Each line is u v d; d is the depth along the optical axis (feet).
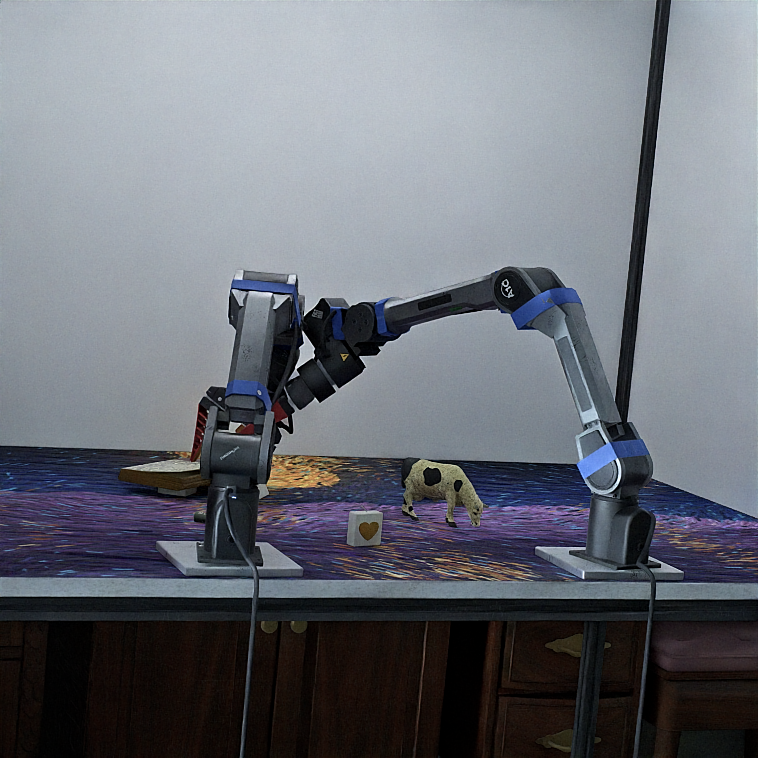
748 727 12.601
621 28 11.302
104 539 8.153
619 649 12.192
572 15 11.182
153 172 10.446
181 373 10.653
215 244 10.622
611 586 8.213
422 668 11.843
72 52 10.208
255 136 10.618
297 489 9.817
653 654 12.499
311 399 9.303
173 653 11.263
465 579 8.000
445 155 11.024
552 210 11.305
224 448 7.759
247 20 10.515
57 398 10.430
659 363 11.259
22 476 9.481
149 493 9.328
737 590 8.436
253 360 8.026
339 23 10.699
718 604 8.451
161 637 11.224
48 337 10.368
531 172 11.226
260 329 8.112
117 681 11.159
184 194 10.523
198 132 10.503
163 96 10.409
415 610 7.969
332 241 10.856
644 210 11.459
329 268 10.872
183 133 10.475
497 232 11.202
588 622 11.679
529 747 12.084
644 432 11.390
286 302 8.249
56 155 10.251
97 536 8.202
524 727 12.065
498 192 11.170
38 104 10.182
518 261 11.273
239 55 10.525
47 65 10.171
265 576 7.705
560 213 11.326
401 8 10.813
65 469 9.792
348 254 10.900
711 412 10.686
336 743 11.709
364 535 8.496
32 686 10.909
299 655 11.538
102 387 10.508
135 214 10.443
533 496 10.258
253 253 10.704
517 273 8.617
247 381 7.965
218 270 10.647
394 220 10.969
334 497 9.680
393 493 9.957
